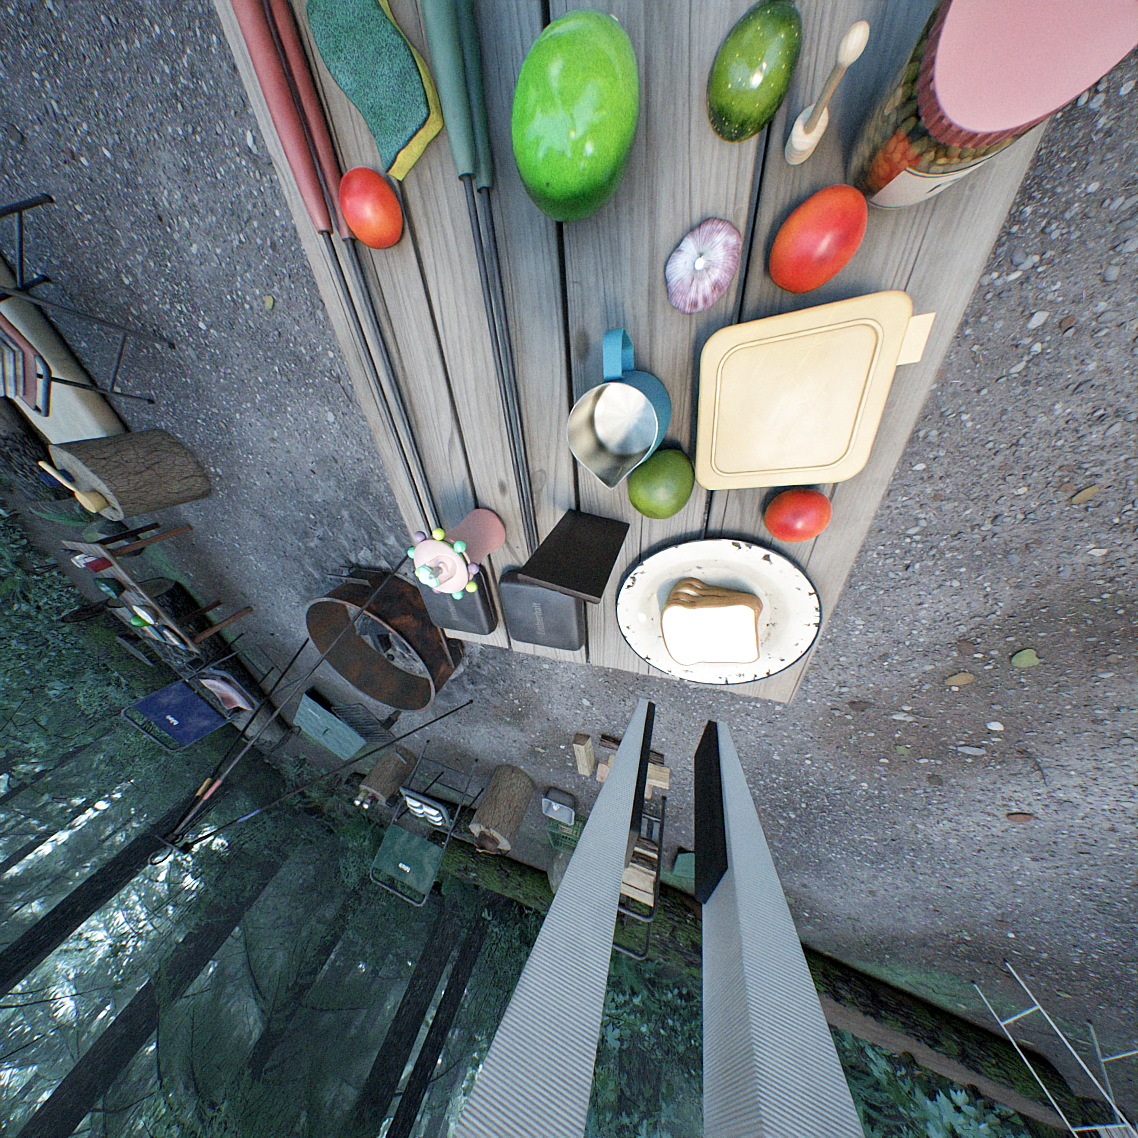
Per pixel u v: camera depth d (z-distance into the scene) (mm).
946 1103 2614
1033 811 1297
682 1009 4607
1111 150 569
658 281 314
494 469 481
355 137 334
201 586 2939
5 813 9984
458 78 255
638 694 1722
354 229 339
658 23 240
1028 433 773
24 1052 9723
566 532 417
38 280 1548
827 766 1542
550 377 390
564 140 222
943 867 1629
